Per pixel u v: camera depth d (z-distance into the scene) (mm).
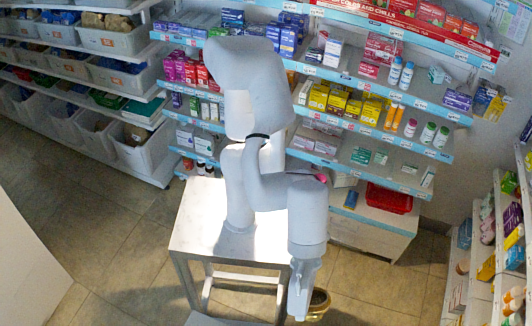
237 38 802
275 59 725
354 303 1860
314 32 1596
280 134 916
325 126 1825
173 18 1566
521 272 1183
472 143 1632
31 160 2528
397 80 1337
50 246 2018
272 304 1862
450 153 1408
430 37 1108
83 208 2246
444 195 1946
